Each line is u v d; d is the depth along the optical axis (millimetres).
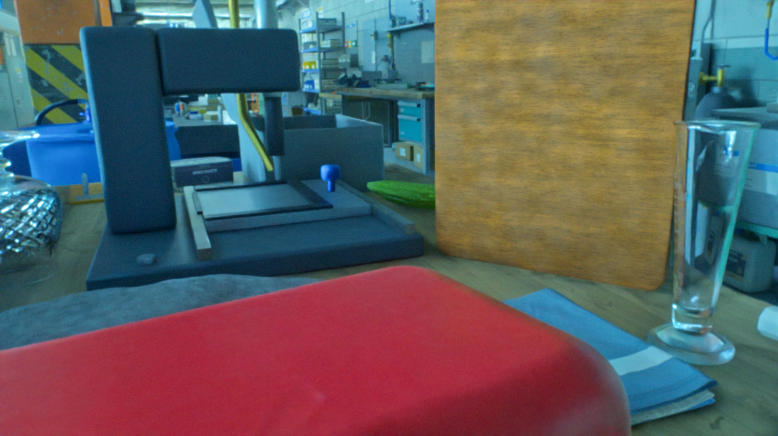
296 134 896
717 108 2711
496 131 560
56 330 346
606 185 514
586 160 519
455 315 172
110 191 617
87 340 160
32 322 358
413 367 142
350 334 161
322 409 125
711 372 378
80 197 931
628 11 474
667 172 485
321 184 828
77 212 852
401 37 6583
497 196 575
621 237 517
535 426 129
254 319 171
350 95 6821
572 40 503
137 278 518
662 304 487
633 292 514
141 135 615
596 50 494
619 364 364
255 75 649
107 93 595
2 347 340
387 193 815
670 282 536
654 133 484
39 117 2003
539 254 564
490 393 132
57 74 3394
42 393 133
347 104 6858
